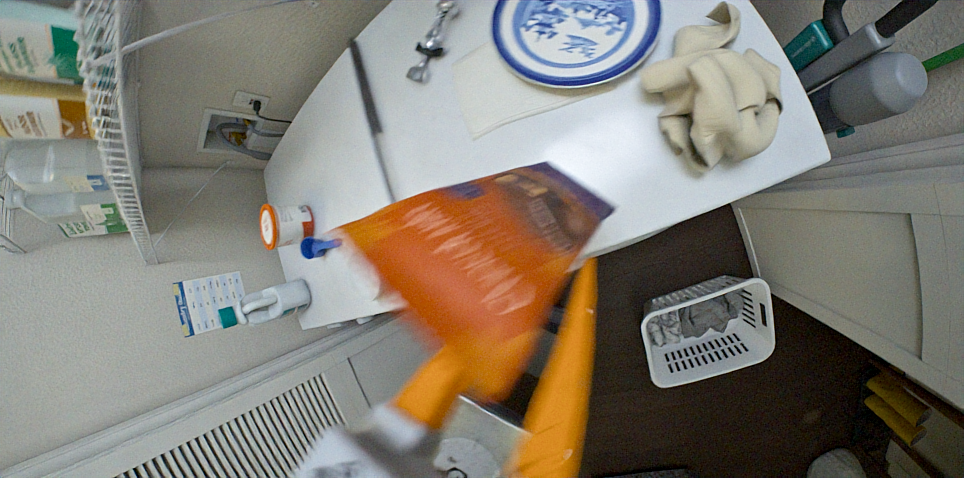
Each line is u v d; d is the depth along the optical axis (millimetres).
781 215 536
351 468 54
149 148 466
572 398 72
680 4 211
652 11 214
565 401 72
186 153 596
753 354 692
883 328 194
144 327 420
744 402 849
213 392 506
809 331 675
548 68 296
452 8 338
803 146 170
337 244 572
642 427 1141
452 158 404
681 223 993
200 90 443
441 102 401
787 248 545
